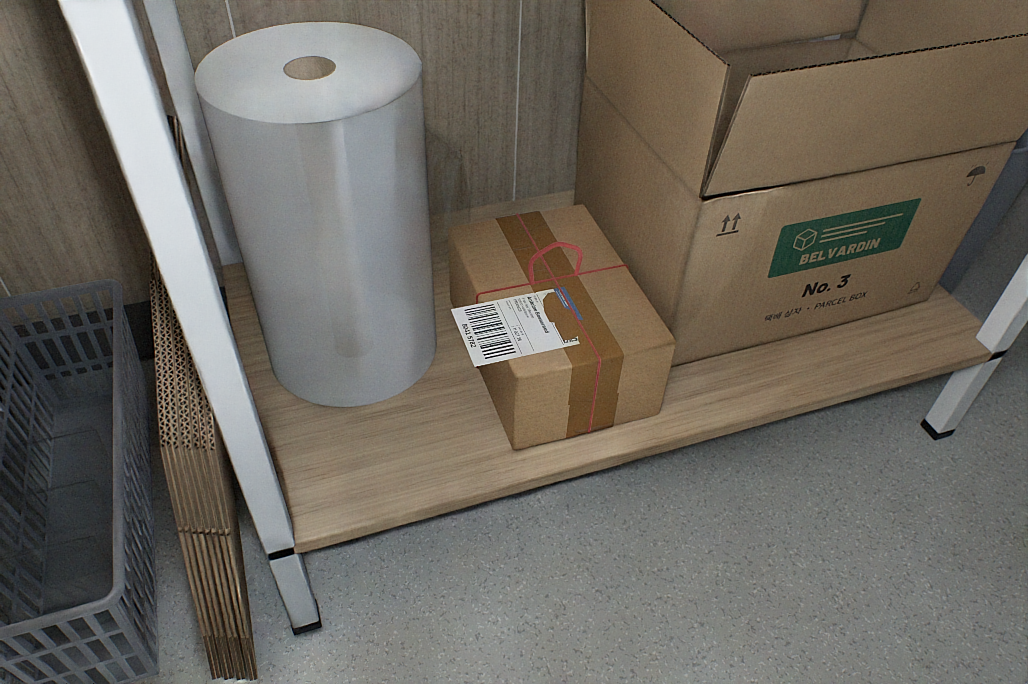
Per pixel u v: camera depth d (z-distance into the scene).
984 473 0.909
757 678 0.735
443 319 0.849
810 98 0.596
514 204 1.004
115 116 0.371
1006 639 0.768
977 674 0.743
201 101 0.574
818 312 0.822
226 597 0.614
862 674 0.740
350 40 0.642
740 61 0.875
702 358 0.812
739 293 0.752
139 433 0.848
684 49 0.626
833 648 0.757
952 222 0.792
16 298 0.843
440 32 0.841
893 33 0.848
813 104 0.602
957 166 0.736
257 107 0.561
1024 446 0.939
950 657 0.754
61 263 0.877
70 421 0.925
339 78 0.596
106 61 0.353
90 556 0.802
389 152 0.594
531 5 0.855
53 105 0.762
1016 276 0.787
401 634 0.756
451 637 0.755
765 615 0.779
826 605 0.788
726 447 0.926
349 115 0.556
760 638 0.762
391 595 0.784
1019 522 0.863
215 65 0.605
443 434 0.738
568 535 0.837
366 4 0.796
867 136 0.658
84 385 0.969
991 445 0.938
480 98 0.911
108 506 0.844
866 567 0.819
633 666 0.740
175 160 0.400
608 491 0.878
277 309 0.684
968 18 0.763
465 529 0.839
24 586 0.738
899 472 0.907
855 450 0.928
